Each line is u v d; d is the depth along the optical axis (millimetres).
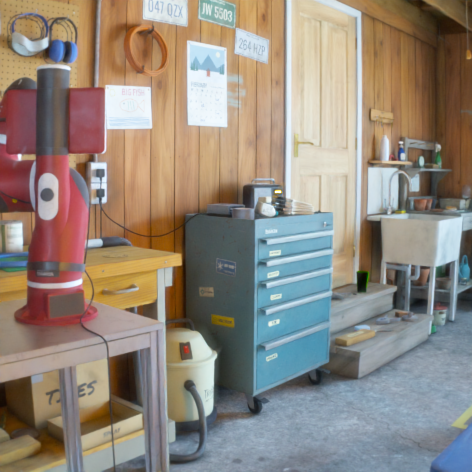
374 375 3434
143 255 2131
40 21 2292
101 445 1997
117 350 1291
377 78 4556
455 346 3966
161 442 1401
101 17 2557
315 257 3134
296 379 3388
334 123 4108
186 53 2980
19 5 2208
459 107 5352
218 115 3191
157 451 1391
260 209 2895
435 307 4556
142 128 2798
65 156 1372
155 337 1369
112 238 2346
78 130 1396
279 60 3577
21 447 1856
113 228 2706
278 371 2949
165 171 2931
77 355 1213
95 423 2173
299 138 3788
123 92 2691
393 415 2833
